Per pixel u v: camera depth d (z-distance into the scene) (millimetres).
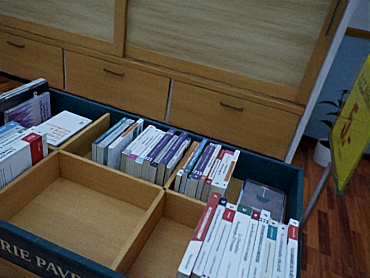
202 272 518
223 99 2300
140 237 660
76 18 2462
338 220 2003
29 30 2659
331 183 2340
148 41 2391
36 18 2592
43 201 784
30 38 2660
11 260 625
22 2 2570
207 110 2386
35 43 2669
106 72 2550
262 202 844
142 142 875
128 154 817
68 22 2503
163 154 841
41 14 2558
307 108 2110
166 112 2545
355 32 2321
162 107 2513
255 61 2180
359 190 2318
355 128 513
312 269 1648
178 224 785
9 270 1201
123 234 734
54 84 2799
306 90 2139
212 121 2413
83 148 944
